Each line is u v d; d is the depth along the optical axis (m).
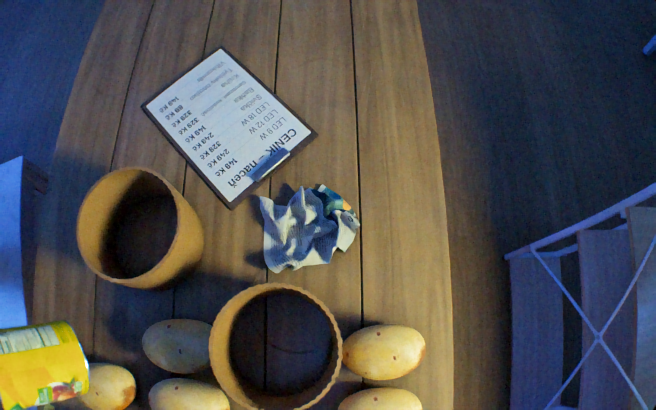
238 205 0.517
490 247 1.432
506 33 1.758
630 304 0.879
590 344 0.848
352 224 0.489
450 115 1.594
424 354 0.431
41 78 1.617
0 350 0.226
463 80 1.651
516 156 1.550
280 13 0.631
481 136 1.570
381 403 0.400
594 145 1.590
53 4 1.786
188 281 0.485
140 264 0.489
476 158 1.539
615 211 0.779
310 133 0.546
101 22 0.612
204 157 0.531
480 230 1.451
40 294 0.468
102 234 0.456
